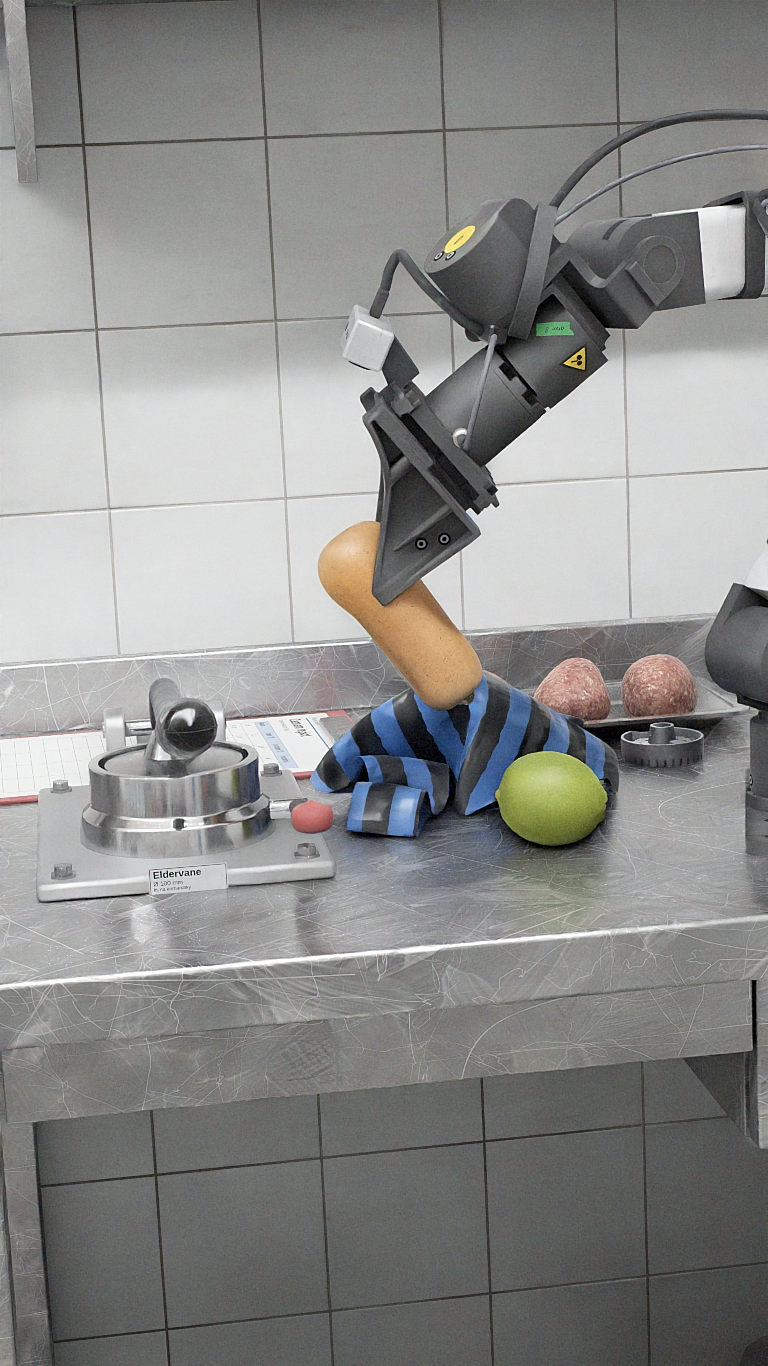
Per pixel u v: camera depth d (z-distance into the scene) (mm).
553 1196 2115
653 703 1831
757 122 1955
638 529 2007
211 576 1958
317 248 1919
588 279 1378
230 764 1499
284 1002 1291
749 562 2028
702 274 1404
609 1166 2118
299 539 1964
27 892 1445
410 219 1926
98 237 1891
